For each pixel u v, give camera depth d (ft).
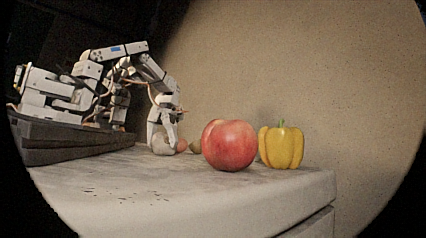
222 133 0.850
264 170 0.986
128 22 8.060
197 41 3.407
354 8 1.487
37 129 0.462
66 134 0.643
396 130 1.058
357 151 1.206
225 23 2.888
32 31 5.520
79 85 1.013
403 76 1.106
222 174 0.804
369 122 1.203
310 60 1.685
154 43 5.290
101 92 5.055
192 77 3.181
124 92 2.013
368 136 1.182
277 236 0.663
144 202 0.378
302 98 1.644
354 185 1.148
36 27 5.631
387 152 1.061
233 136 0.837
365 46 1.354
